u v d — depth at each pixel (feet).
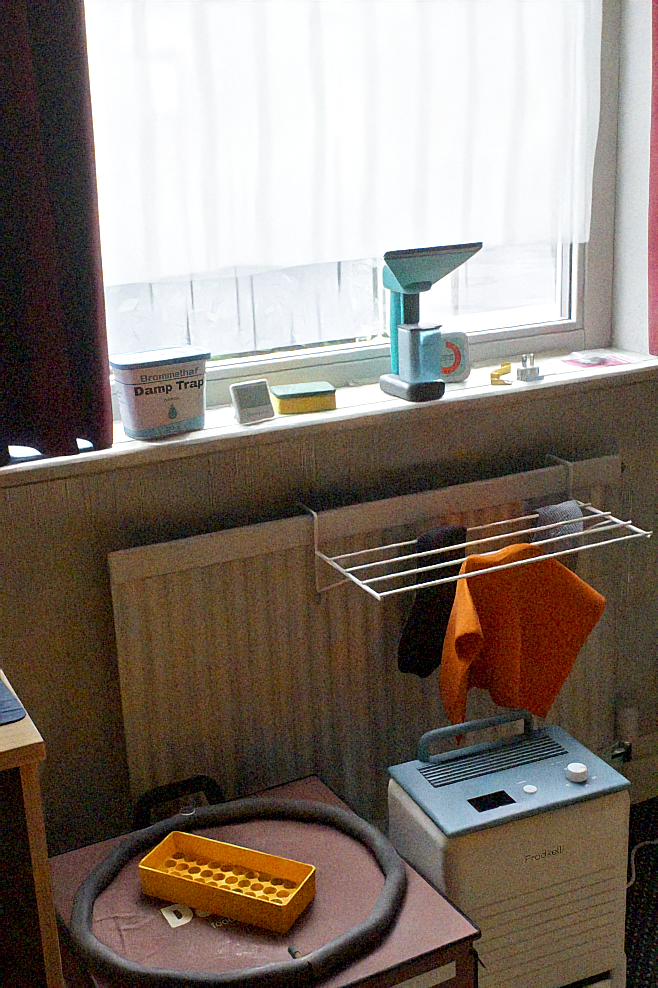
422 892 5.068
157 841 5.435
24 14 4.753
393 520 6.302
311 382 6.443
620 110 7.152
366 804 6.696
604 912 5.557
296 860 5.313
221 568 5.927
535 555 6.090
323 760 6.496
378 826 6.769
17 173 4.921
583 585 6.166
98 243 5.165
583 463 6.780
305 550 6.127
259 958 4.714
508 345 7.233
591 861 5.442
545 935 5.452
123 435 5.959
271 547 6.018
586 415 7.078
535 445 6.966
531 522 6.513
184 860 5.290
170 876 5.023
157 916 4.980
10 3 4.722
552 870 5.366
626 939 6.725
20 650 5.880
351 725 6.532
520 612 6.204
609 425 7.174
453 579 5.704
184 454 5.829
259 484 6.235
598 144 7.161
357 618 6.359
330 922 4.905
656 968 6.494
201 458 6.054
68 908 5.051
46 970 4.382
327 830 5.522
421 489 6.690
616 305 7.474
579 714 7.248
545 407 6.930
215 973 4.533
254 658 6.158
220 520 6.187
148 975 4.541
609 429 7.182
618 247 7.369
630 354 7.339
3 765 4.029
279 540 6.029
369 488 6.538
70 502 5.806
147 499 5.979
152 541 6.047
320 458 6.357
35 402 5.241
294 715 6.354
